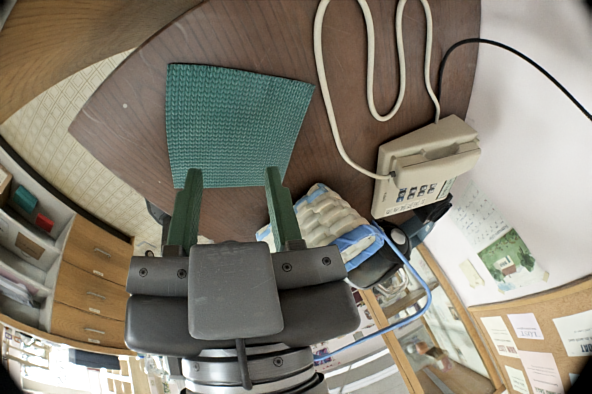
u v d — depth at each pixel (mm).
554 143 135
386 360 2946
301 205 282
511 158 248
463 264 548
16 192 373
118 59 510
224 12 116
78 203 812
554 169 146
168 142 171
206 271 61
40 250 456
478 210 403
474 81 263
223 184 235
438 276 726
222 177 228
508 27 126
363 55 181
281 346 62
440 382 616
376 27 160
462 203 469
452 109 296
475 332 485
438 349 626
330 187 323
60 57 58
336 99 212
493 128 270
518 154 227
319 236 235
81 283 584
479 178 369
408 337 3769
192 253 64
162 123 161
